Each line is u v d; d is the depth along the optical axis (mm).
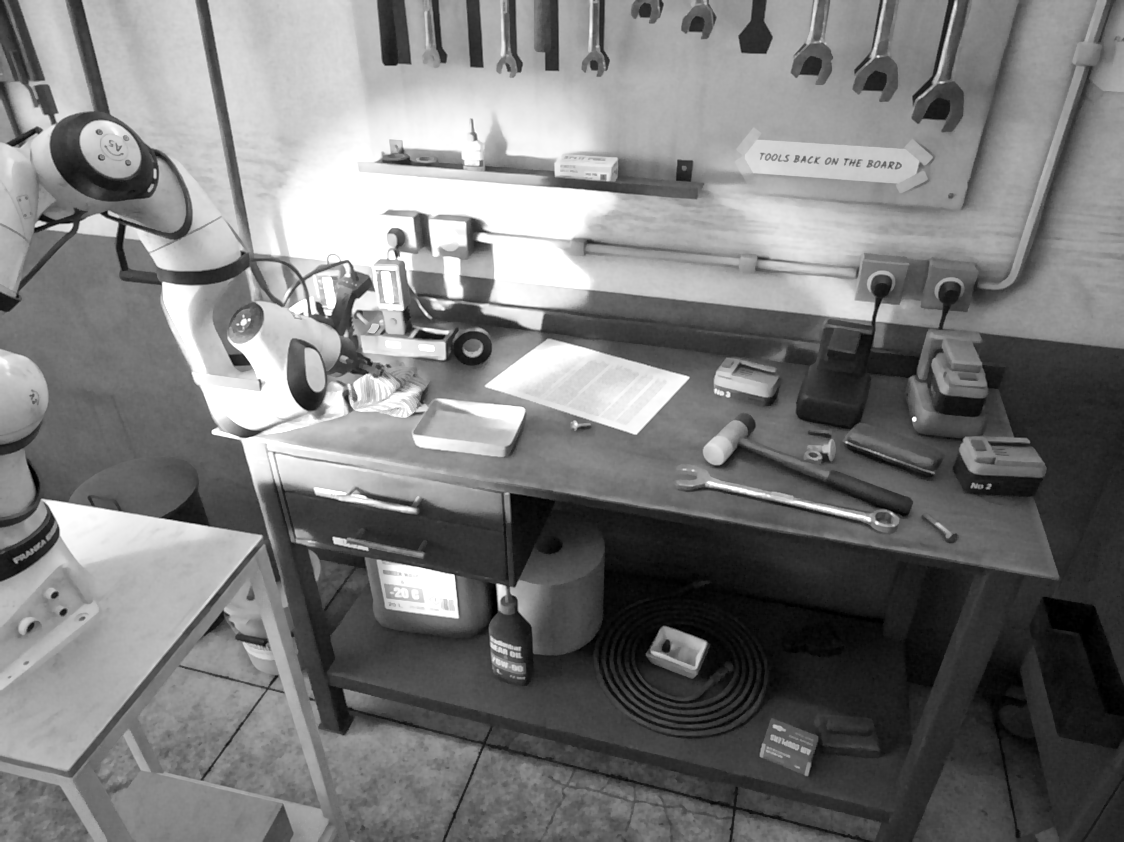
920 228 1470
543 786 1832
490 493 1386
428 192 1704
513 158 1594
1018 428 1621
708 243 1595
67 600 1016
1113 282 1429
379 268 1587
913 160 1394
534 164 1588
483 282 1782
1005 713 1924
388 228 1726
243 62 1662
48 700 930
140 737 1565
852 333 1444
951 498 1277
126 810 1452
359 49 1561
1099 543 1573
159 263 1094
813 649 1857
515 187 1644
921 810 1515
